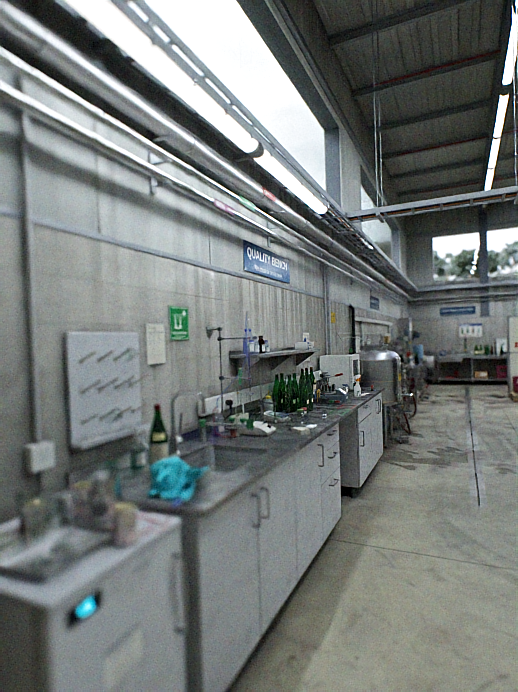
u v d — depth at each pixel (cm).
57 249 183.3
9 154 164.5
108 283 209.4
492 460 510.8
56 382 181.4
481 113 805.8
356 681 188.5
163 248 249.0
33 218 172.8
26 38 158.5
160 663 142.9
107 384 197.2
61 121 171.5
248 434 274.1
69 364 184.9
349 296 664.6
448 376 1355.6
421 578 267.0
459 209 1327.2
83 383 191.5
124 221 220.4
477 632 216.9
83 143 197.3
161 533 144.2
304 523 261.0
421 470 481.8
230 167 292.3
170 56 195.5
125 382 206.5
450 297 1332.2
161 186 248.6
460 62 609.1
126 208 221.9
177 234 261.7
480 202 476.0
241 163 341.5
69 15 185.9
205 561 161.1
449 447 576.6
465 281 1326.7
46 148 179.4
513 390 995.3
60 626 108.1
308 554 266.4
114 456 210.5
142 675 134.9
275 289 398.8
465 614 231.2
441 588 255.7
